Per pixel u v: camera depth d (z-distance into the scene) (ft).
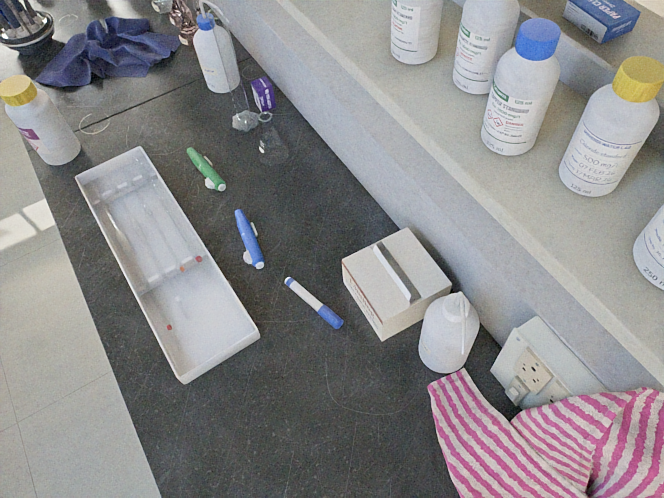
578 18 1.847
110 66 4.077
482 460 2.281
